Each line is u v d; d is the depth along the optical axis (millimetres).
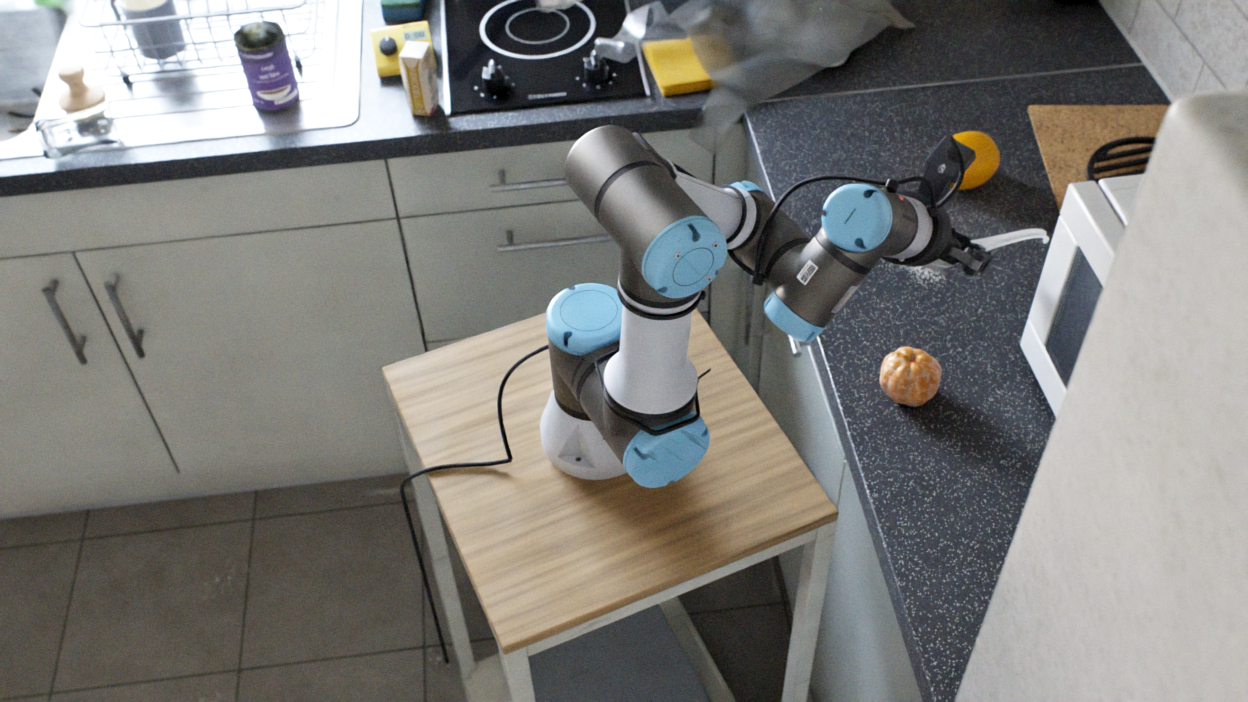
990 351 1465
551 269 2061
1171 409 599
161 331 2055
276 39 1821
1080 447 707
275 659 2231
